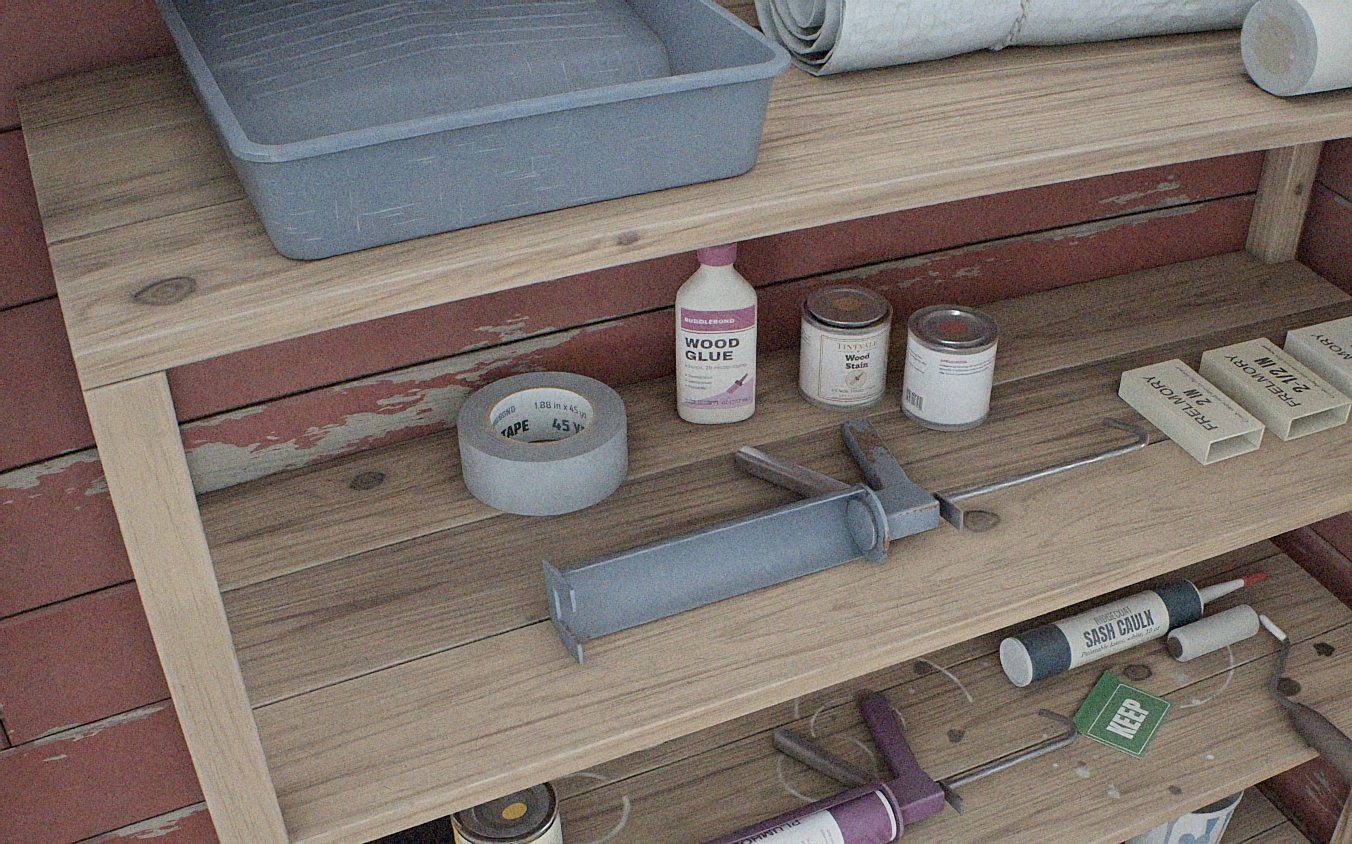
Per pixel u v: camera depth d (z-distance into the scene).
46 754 1.169
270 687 0.960
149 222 0.719
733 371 1.189
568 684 0.984
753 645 1.026
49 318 0.962
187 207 0.733
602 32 0.859
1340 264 1.548
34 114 0.823
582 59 0.838
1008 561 1.115
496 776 0.919
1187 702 1.492
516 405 1.157
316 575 1.047
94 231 0.712
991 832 1.347
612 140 0.731
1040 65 0.955
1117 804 1.383
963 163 0.823
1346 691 1.522
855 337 1.203
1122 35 0.992
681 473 1.167
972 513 1.156
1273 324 1.422
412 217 0.704
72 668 1.136
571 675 0.991
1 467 1.006
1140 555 1.132
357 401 1.134
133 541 0.693
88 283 0.671
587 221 0.740
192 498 0.697
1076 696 1.487
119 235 0.708
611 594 1.032
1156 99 0.923
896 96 0.891
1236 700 1.500
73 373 0.996
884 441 1.220
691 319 1.153
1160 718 1.470
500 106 0.684
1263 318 1.429
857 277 1.312
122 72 0.874
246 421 1.094
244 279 0.679
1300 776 1.862
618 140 0.733
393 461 1.154
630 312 1.215
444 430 1.192
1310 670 1.542
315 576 1.046
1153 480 1.208
